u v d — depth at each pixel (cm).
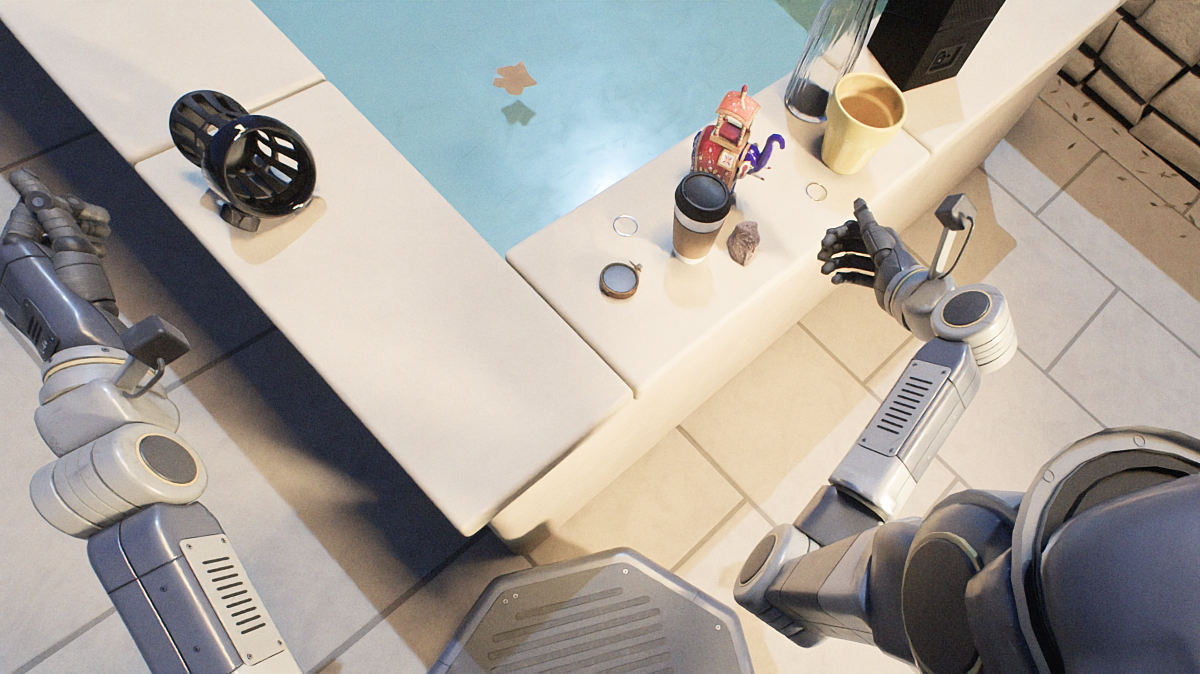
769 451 124.6
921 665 25.6
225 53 72.2
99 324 42.3
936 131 89.1
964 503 25.0
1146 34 164.8
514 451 62.5
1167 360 151.8
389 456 111.1
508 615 82.4
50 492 37.4
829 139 79.0
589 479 98.4
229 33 73.2
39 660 92.4
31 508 98.5
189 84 70.0
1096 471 20.9
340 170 69.7
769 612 51.0
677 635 85.4
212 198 65.8
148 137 66.9
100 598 96.1
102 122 66.5
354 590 102.8
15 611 93.7
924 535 26.6
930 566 25.1
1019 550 19.0
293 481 106.8
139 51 70.2
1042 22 102.1
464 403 63.2
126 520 38.8
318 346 62.5
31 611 94.0
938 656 24.1
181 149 61.7
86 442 40.1
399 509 108.4
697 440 122.6
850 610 35.4
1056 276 154.9
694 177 64.9
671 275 72.8
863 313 140.3
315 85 73.1
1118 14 165.1
